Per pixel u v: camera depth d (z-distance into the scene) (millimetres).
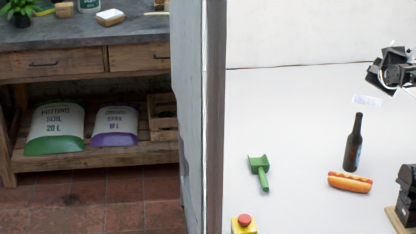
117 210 2840
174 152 2978
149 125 3053
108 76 2677
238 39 2445
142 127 3147
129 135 3006
